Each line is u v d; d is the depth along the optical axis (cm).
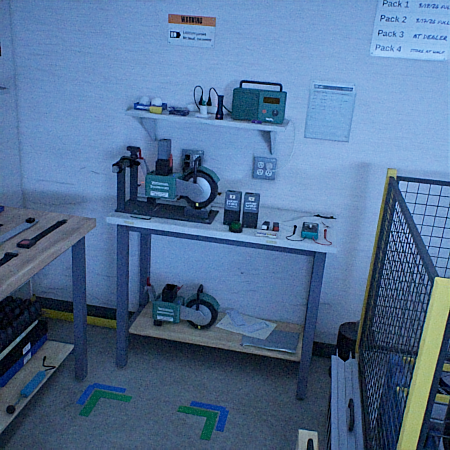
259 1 261.0
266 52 268.1
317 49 263.1
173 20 271.6
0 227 236.0
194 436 248.5
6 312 254.3
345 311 306.0
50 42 287.7
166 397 273.4
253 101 257.5
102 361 298.7
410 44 254.1
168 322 299.4
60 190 315.7
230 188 295.1
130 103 290.2
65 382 279.1
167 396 274.2
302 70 267.6
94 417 255.8
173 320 291.2
